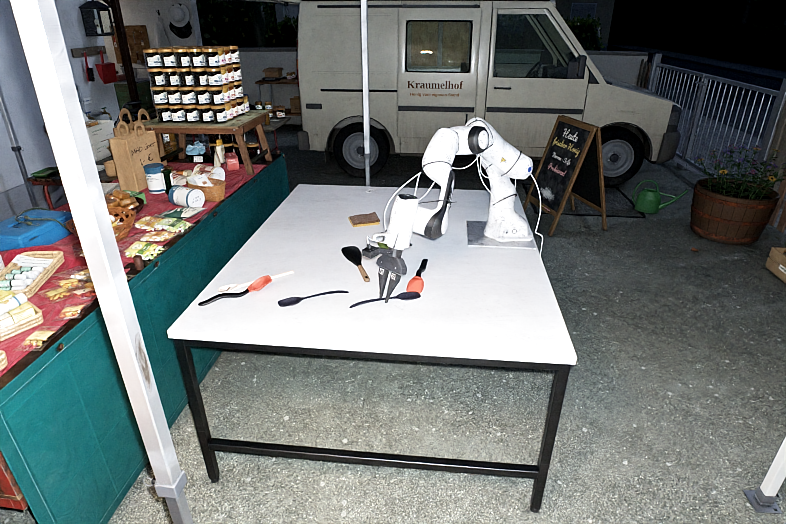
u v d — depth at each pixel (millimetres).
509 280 1909
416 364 2610
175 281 2060
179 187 2402
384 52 4957
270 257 2089
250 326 1625
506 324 1637
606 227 4218
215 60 2643
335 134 5627
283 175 3376
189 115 2777
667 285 3372
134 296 1780
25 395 1305
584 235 4142
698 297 3226
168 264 1999
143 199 2462
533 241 2238
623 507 1837
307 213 2551
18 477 1288
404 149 5396
